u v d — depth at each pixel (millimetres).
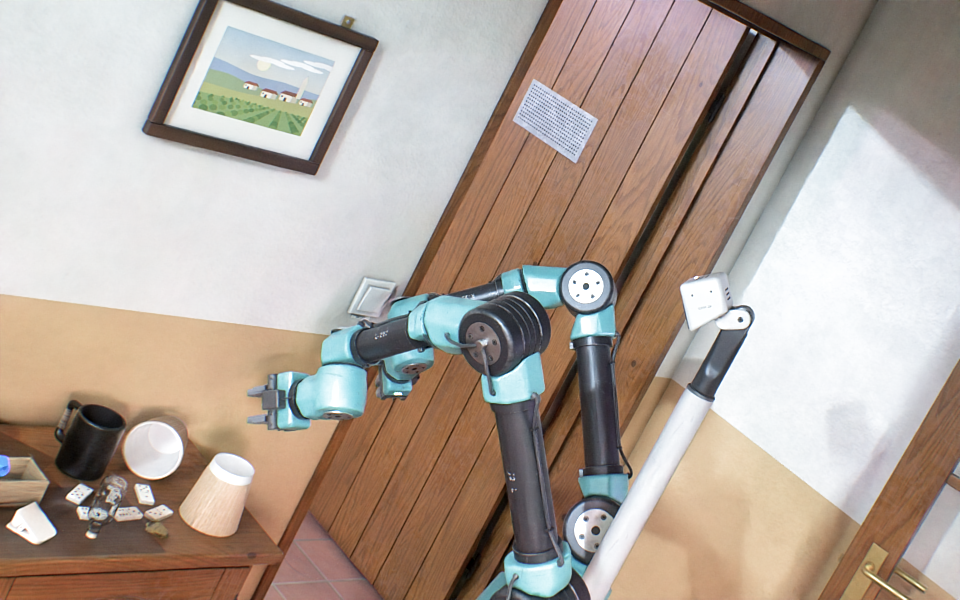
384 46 2445
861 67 3430
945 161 3242
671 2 3645
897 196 3306
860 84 3423
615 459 2549
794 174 3501
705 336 3589
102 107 2129
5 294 2172
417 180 2659
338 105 2416
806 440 3349
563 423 3688
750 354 3492
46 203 2143
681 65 3584
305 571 3898
